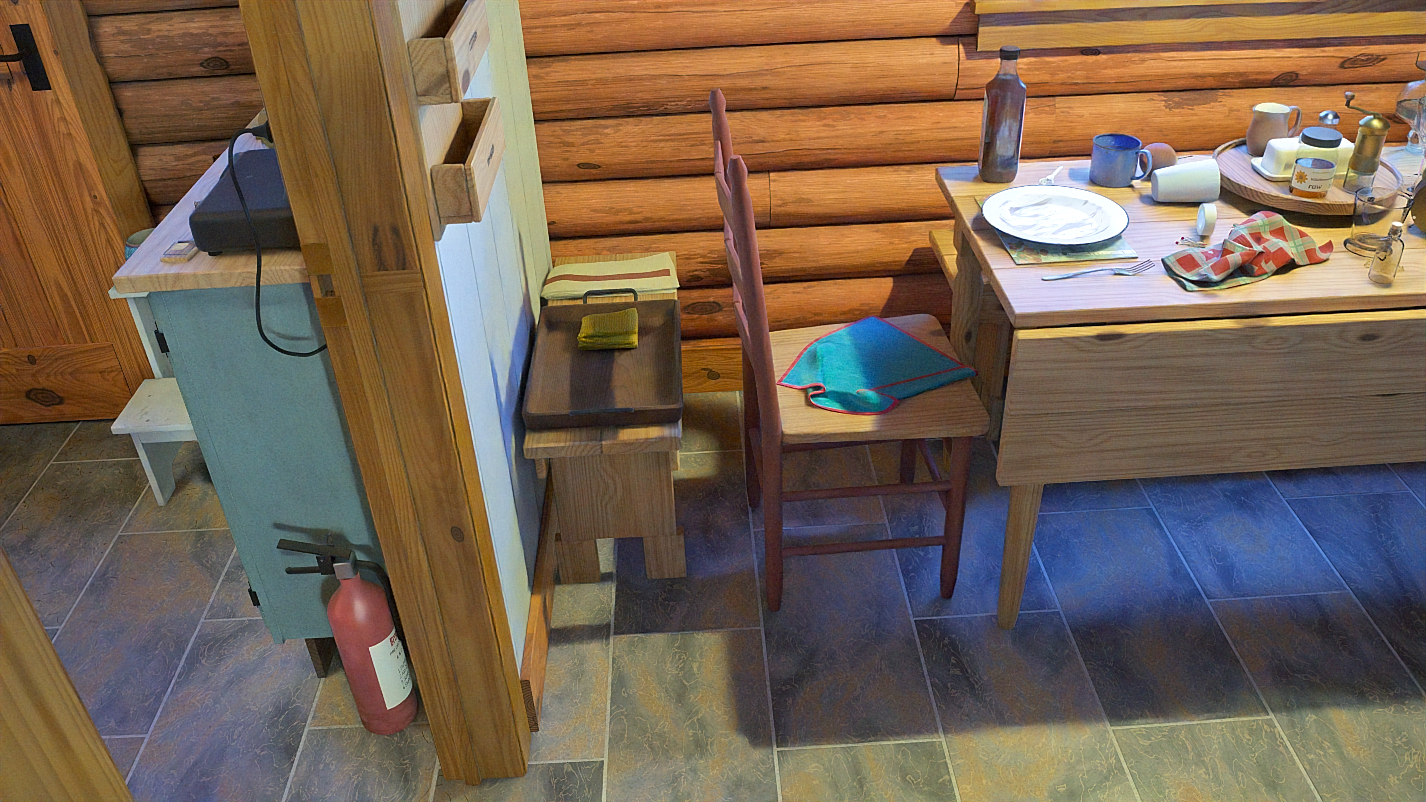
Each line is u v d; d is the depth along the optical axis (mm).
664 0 2445
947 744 1993
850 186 2701
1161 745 1968
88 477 2777
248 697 2149
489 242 1929
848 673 2143
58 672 576
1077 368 1802
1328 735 1967
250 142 2153
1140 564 2361
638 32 2474
